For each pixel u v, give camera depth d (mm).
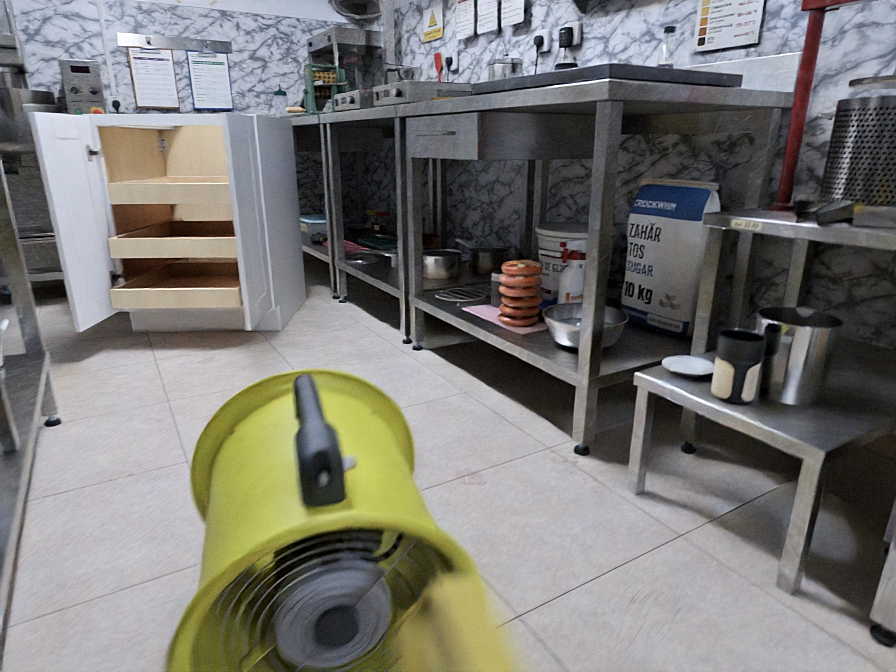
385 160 3766
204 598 569
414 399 1836
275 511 650
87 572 1099
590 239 1343
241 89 3523
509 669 162
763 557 1136
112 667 900
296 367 2099
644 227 1754
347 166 3988
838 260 1522
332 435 669
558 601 1028
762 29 1593
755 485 1374
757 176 1577
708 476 1411
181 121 2157
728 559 1131
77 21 3041
